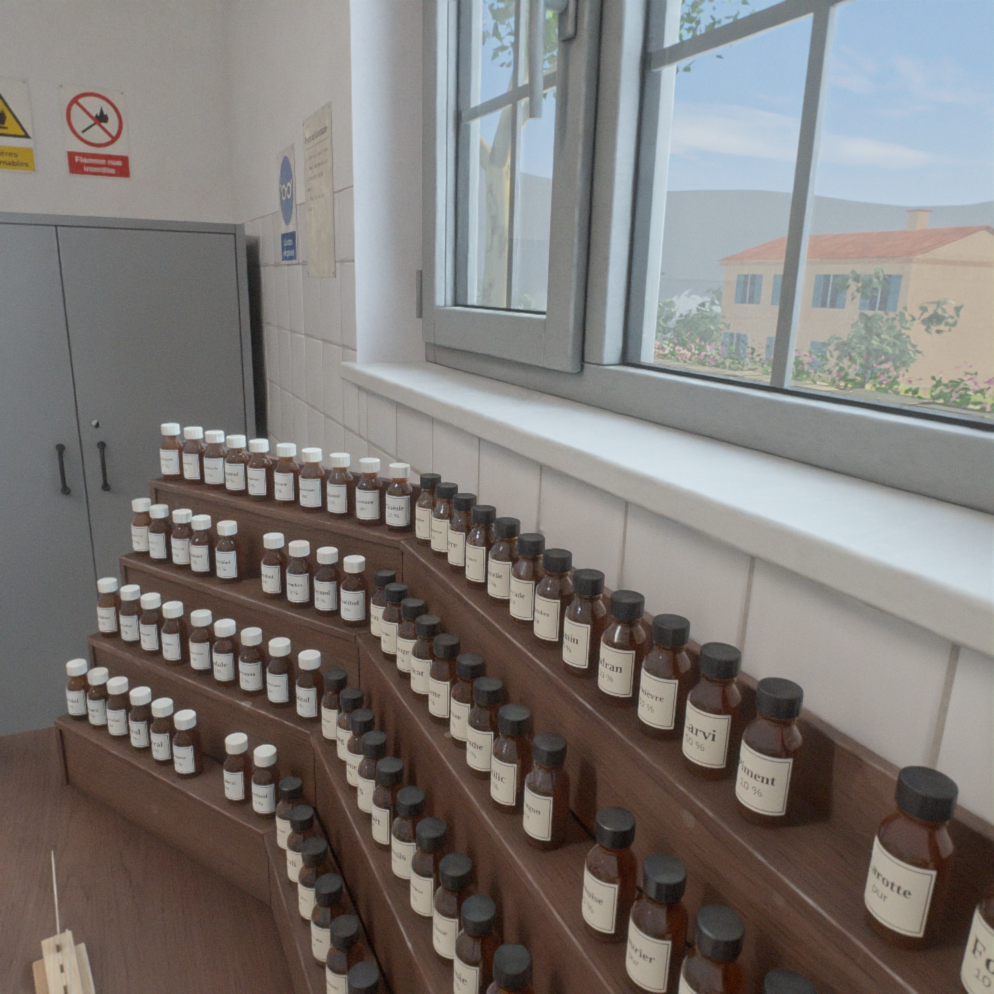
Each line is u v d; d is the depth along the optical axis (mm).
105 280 1892
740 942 402
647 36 822
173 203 2313
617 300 892
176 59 2225
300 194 1605
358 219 1295
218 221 2378
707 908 419
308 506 1023
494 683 649
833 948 390
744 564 551
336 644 946
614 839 479
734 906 455
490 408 900
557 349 948
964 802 418
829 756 455
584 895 501
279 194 1771
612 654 564
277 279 1889
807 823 454
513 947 518
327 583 951
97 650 1130
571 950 504
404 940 629
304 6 1446
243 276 2028
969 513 519
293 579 974
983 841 375
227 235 1987
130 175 2245
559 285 930
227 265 2004
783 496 549
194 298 1989
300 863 800
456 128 1228
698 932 408
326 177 1411
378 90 1258
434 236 1258
